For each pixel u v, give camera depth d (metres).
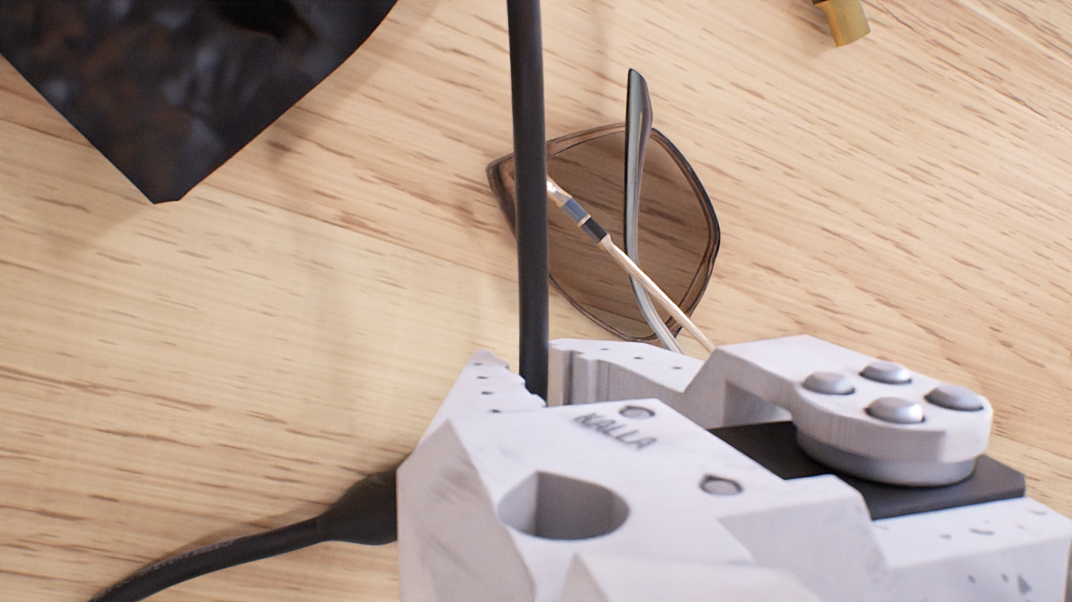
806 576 0.073
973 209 0.233
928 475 0.089
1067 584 0.072
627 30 0.192
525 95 0.135
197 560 0.169
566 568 0.065
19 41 0.139
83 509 0.168
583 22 0.188
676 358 0.148
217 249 0.169
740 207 0.208
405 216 0.181
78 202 0.160
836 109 0.213
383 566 0.191
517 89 0.135
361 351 0.182
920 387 0.100
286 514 0.182
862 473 0.090
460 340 0.189
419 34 0.176
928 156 0.225
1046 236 0.244
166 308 0.168
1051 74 0.236
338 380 0.181
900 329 0.231
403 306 0.184
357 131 0.175
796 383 0.100
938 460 0.087
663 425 0.095
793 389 0.099
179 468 0.173
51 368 0.162
